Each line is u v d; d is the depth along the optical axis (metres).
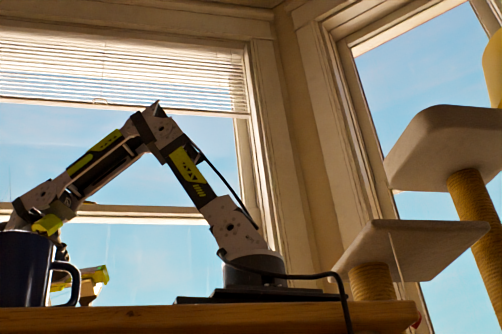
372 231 1.020
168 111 2.043
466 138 1.258
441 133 1.230
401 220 1.028
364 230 1.037
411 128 1.284
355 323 0.613
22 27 2.095
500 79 1.341
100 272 0.960
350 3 2.243
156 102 0.997
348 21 2.296
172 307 0.567
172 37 2.255
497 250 1.231
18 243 0.586
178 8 2.339
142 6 2.303
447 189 1.446
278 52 2.356
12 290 0.556
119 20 2.217
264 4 2.520
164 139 0.940
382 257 1.118
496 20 1.982
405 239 1.058
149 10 2.298
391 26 2.286
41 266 0.593
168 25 2.268
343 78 2.198
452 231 1.054
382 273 1.119
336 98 2.029
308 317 0.595
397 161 1.343
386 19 2.286
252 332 0.599
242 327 0.581
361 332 0.635
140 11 2.281
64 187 0.955
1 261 0.571
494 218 1.283
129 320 0.549
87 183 1.013
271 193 1.883
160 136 0.940
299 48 2.269
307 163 1.986
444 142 1.261
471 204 1.311
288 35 2.377
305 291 0.709
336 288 1.691
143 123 0.970
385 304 0.627
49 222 0.926
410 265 1.170
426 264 1.174
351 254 1.101
